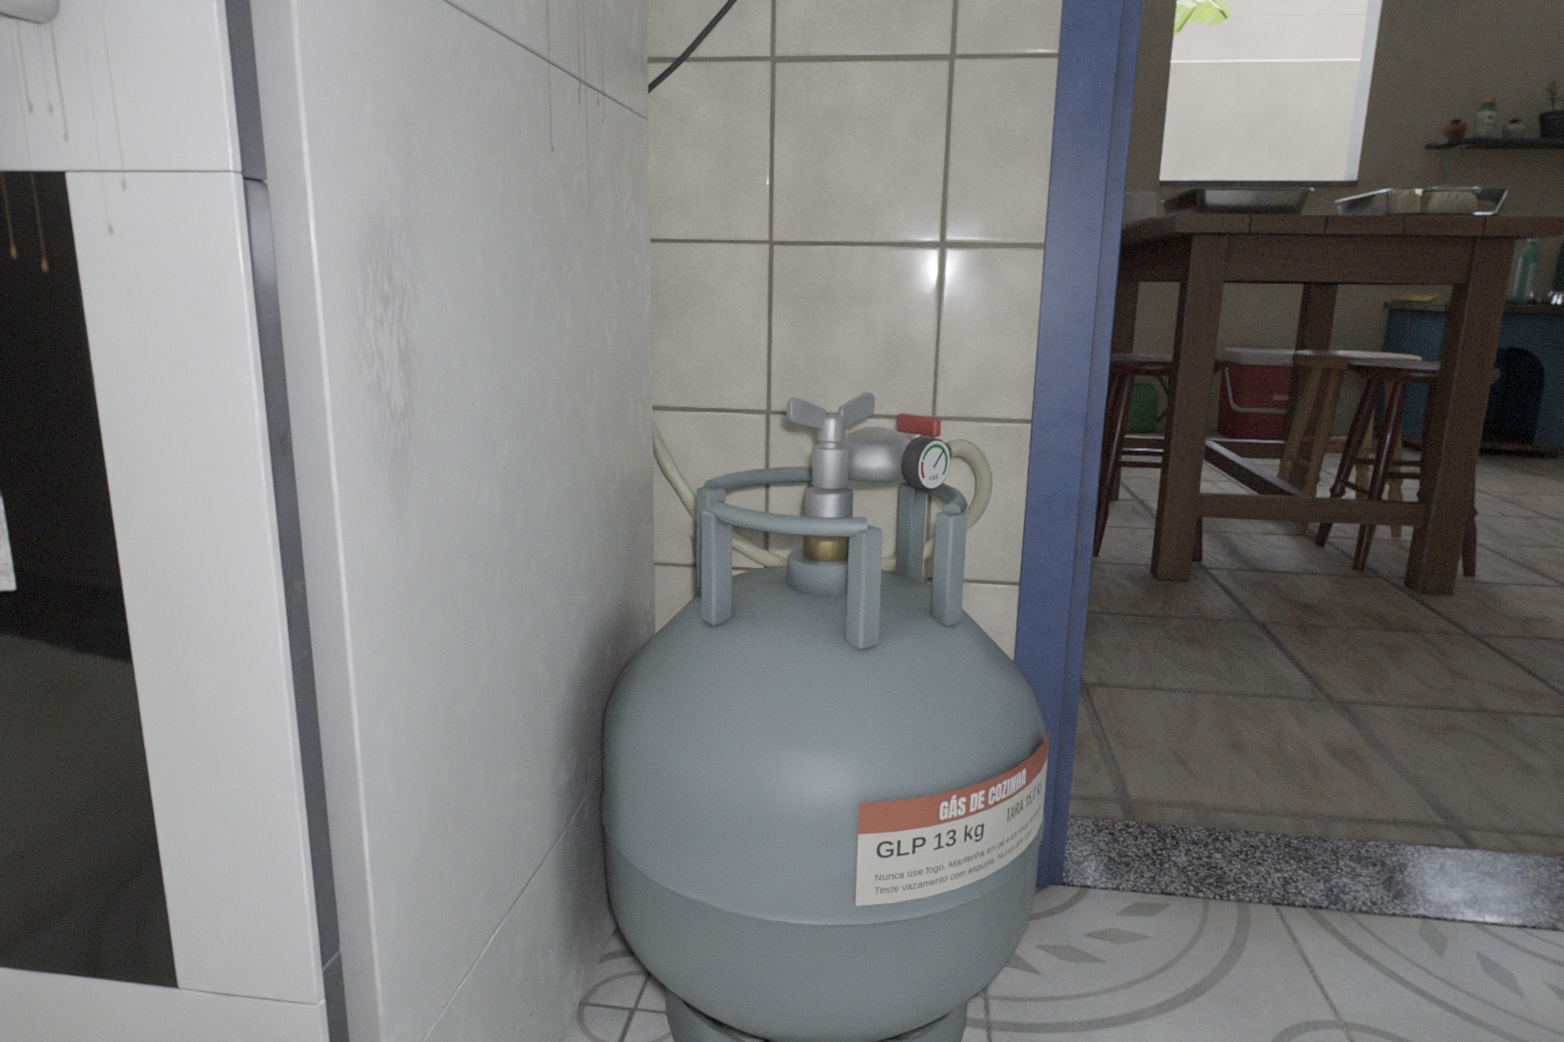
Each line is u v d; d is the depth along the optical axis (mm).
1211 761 1363
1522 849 1159
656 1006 884
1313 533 2672
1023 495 985
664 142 957
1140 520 2771
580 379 763
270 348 423
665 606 1063
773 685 702
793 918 678
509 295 626
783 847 669
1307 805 1250
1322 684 1638
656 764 712
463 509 577
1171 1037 858
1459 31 4112
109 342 401
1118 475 2996
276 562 415
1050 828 1050
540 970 739
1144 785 1293
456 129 546
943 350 965
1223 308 4471
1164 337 4532
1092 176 904
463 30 549
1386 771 1343
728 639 738
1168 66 4285
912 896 682
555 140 690
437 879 567
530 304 660
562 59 695
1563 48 4076
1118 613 1982
